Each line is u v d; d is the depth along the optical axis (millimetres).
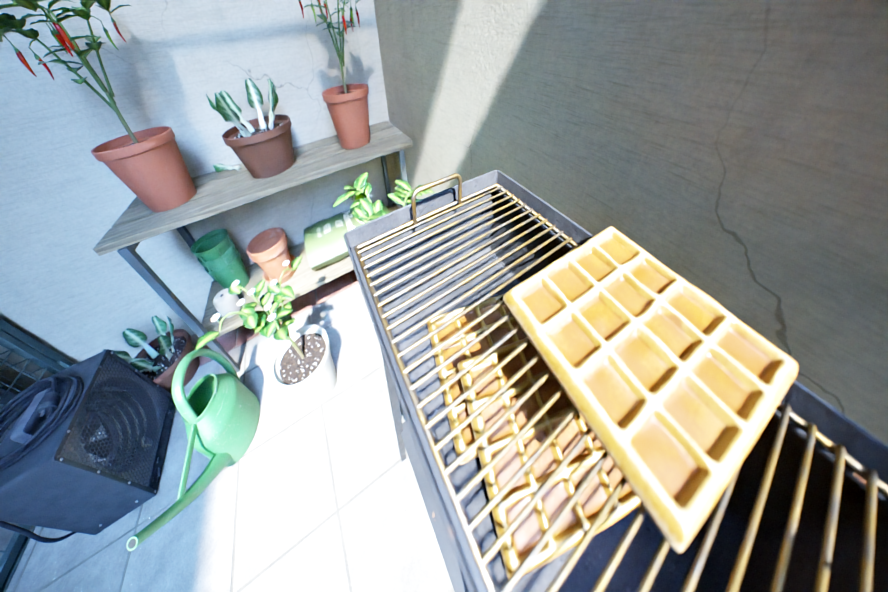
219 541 629
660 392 151
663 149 274
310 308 1166
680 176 267
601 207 365
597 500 214
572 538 196
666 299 196
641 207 314
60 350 831
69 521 574
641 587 114
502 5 412
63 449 522
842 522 153
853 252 179
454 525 140
